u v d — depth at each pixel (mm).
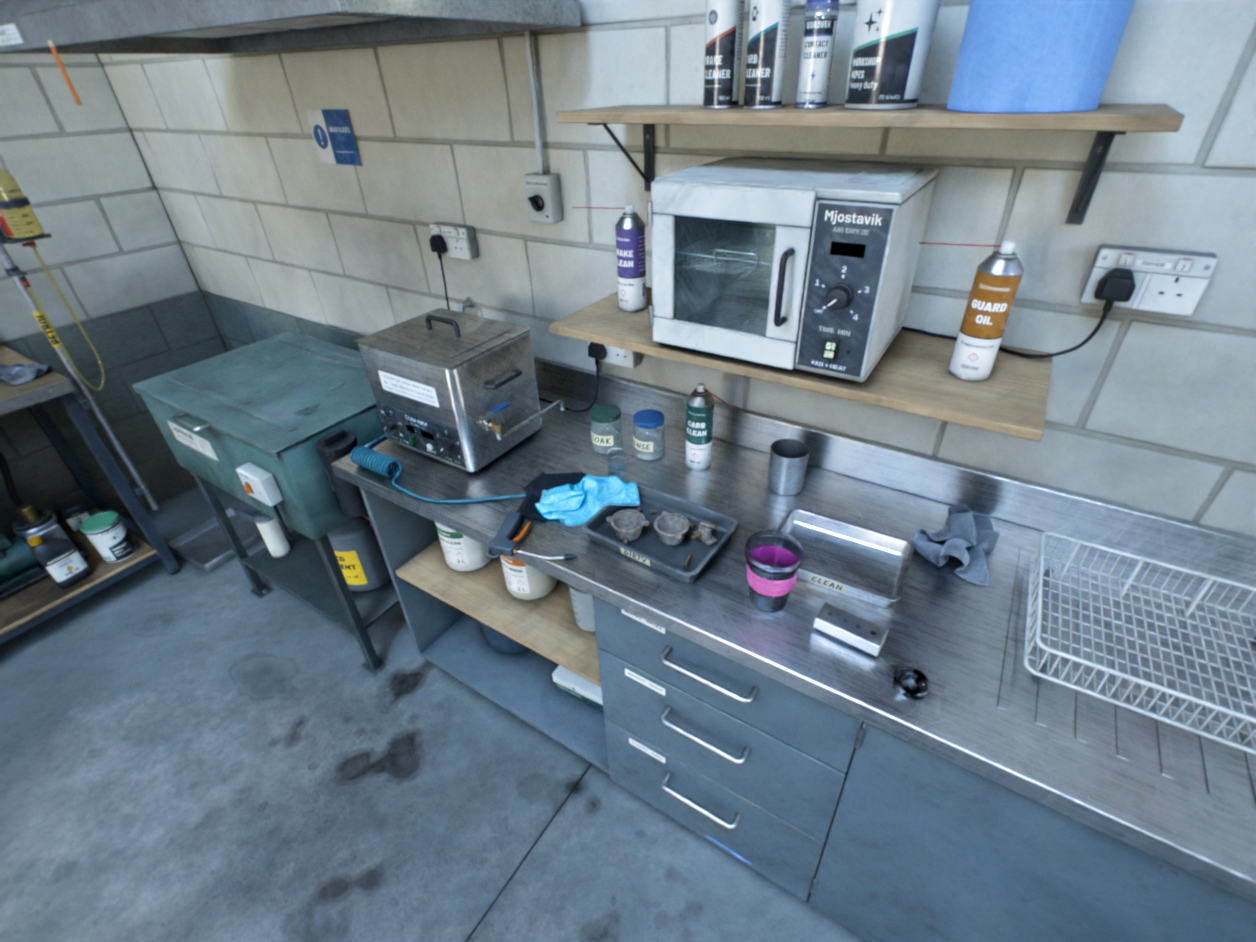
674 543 1210
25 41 1353
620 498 1306
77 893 1520
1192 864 735
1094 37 733
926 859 1048
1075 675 942
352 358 2019
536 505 1324
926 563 1161
